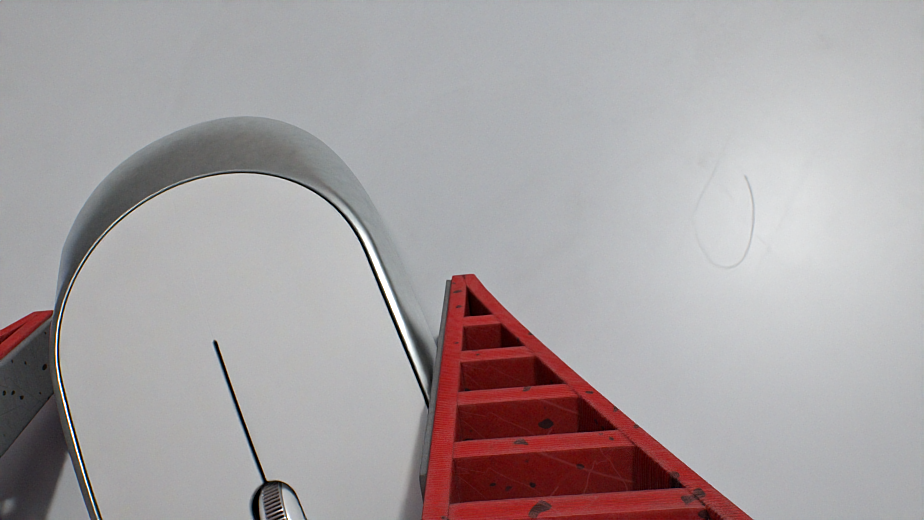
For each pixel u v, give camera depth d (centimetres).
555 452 9.1
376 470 12.2
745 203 15.6
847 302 14.7
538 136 16.6
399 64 17.6
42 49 18.9
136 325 12.9
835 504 13.5
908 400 14.0
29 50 18.9
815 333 14.6
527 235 15.9
